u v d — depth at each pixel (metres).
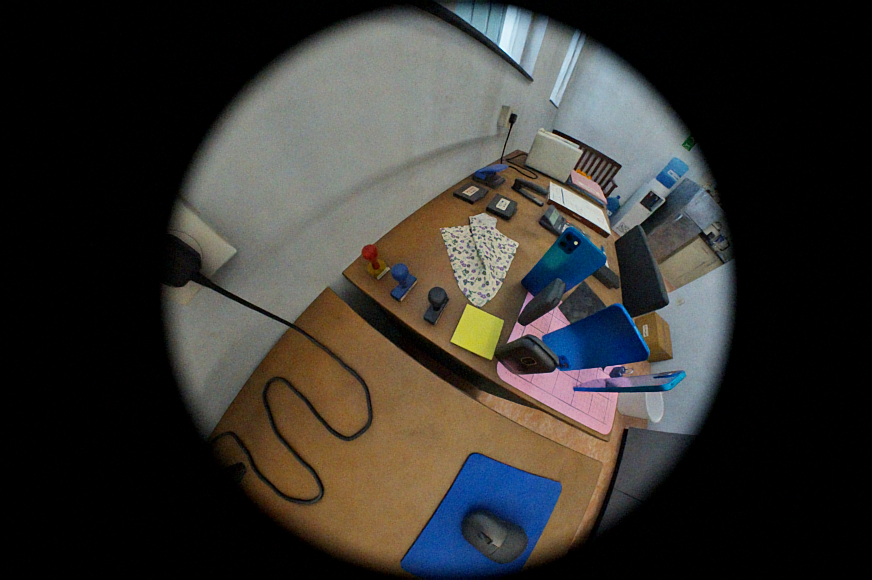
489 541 0.098
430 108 0.243
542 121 1.114
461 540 0.113
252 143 0.085
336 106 0.129
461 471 0.169
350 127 0.163
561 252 0.221
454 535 0.117
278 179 0.130
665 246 1.421
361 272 0.313
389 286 0.304
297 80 0.078
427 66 0.169
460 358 0.255
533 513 0.133
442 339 0.267
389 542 0.105
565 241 0.205
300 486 0.124
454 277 0.328
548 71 0.527
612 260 0.434
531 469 0.173
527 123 0.792
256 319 0.178
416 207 0.426
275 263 0.179
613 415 0.208
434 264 0.339
